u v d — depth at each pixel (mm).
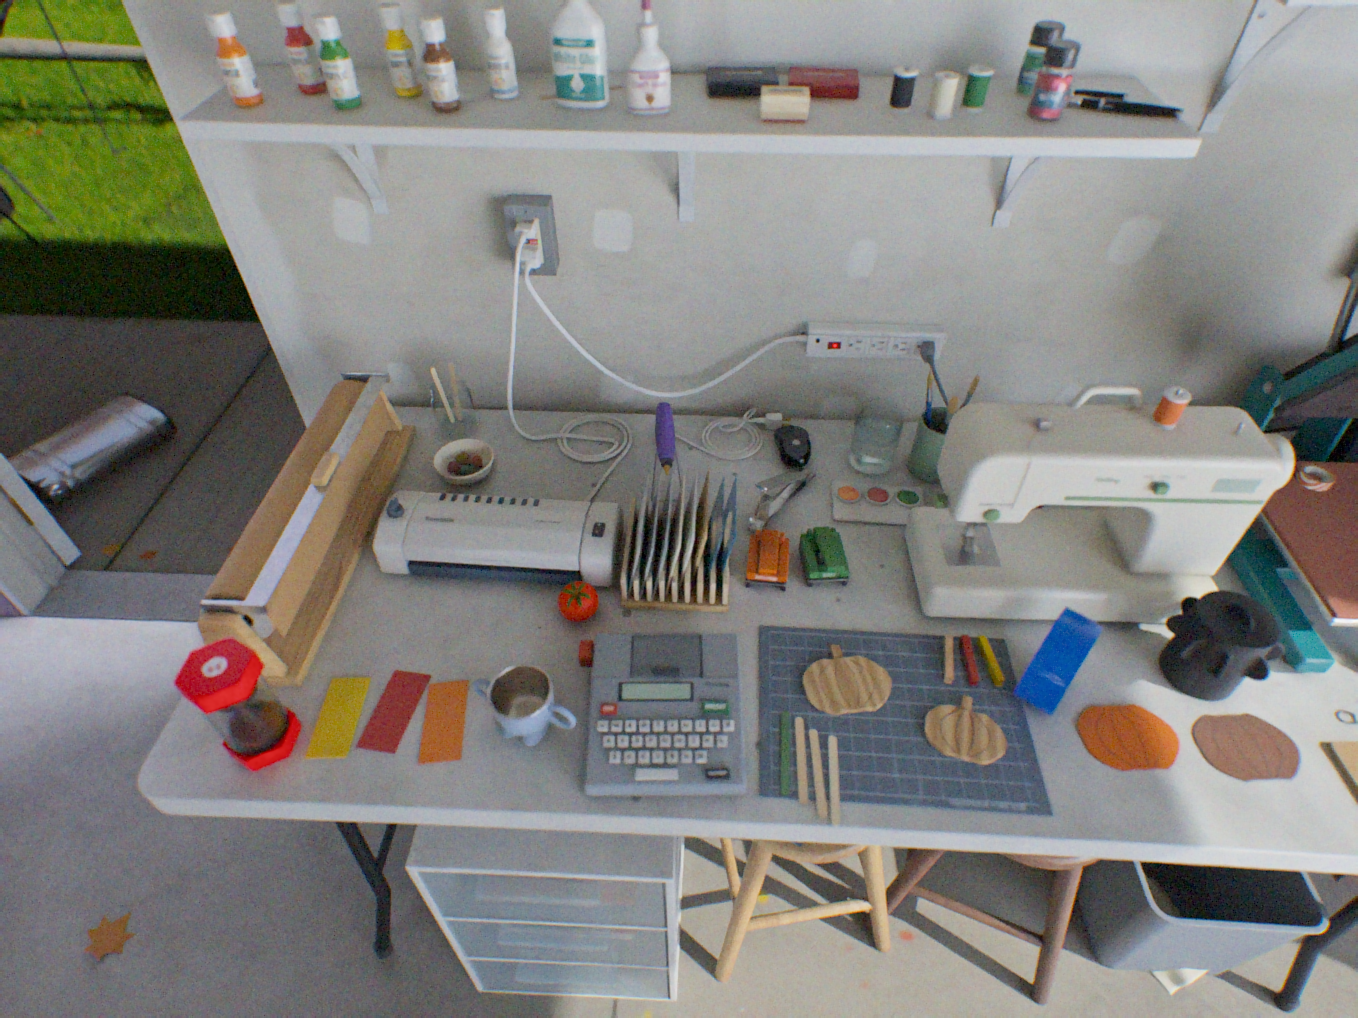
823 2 1043
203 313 3078
